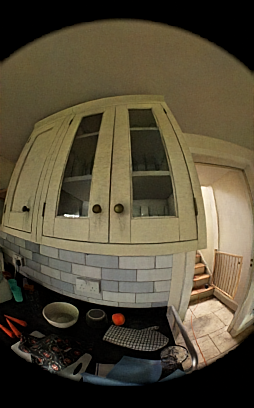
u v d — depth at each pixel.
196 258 1.964
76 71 0.269
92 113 0.438
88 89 0.409
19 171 0.416
